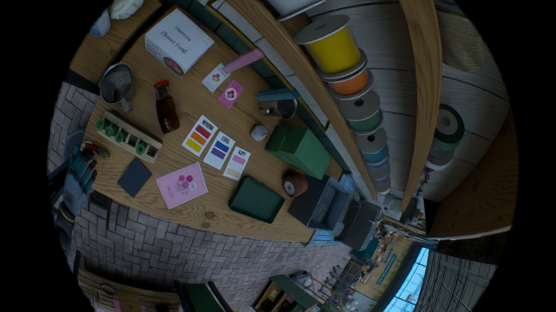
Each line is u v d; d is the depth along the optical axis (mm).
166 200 419
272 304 2508
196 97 415
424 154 253
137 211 965
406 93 275
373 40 208
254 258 2127
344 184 1314
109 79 174
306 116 713
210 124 469
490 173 142
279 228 846
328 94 283
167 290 1211
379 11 142
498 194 93
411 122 345
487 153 166
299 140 552
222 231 599
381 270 8821
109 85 190
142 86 288
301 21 217
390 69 249
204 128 459
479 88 102
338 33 167
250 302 2387
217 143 503
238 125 542
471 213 210
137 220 970
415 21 69
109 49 156
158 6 198
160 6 205
